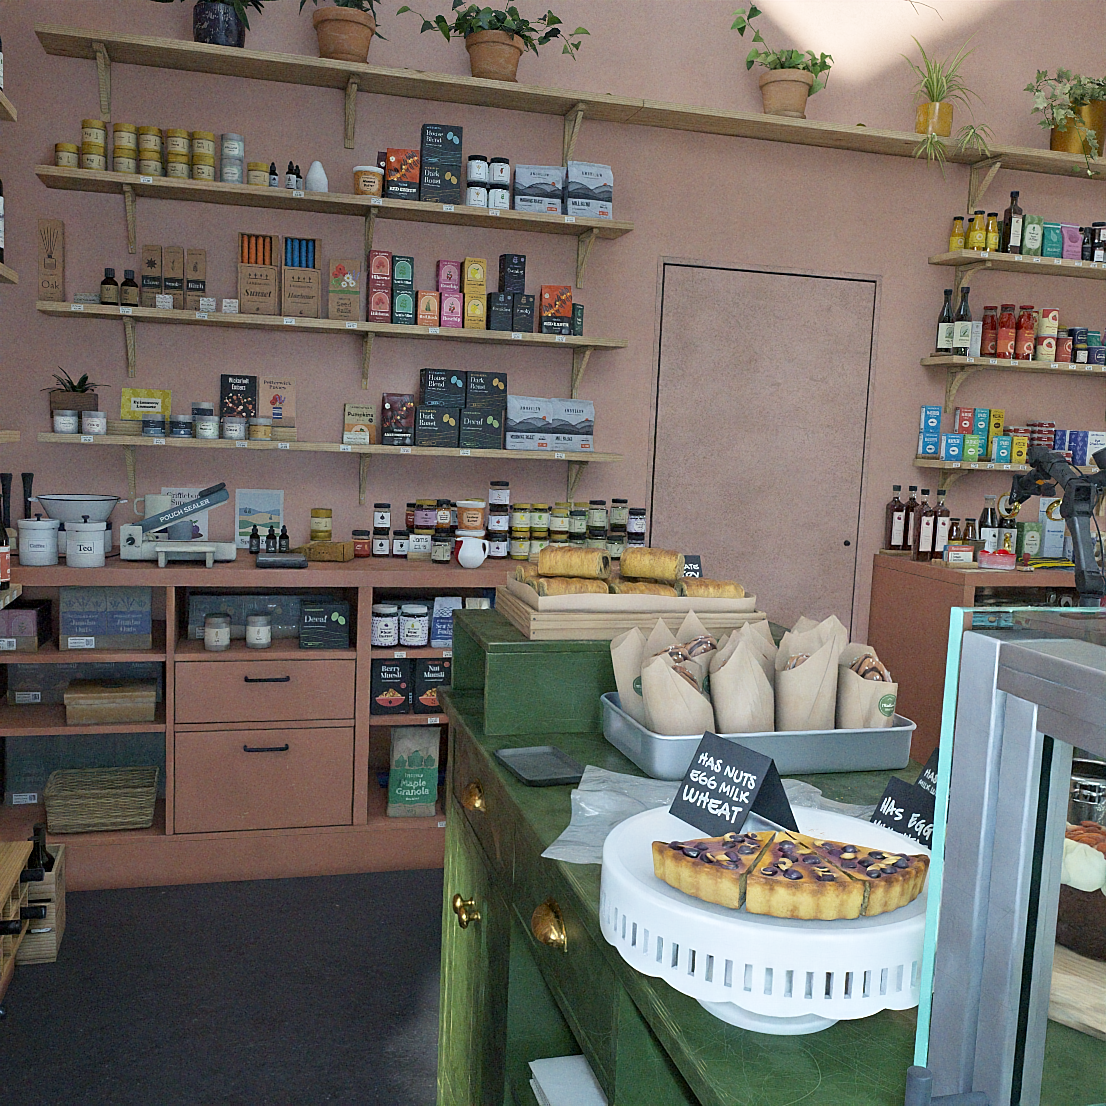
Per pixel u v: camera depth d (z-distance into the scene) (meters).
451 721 1.907
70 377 3.608
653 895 0.863
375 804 3.612
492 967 1.711
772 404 4.265
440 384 3.731
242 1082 2.331
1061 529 4.360
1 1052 2.403
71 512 3.409
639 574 1.883
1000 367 4.352
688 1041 0.887
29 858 2.892
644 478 4.164
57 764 3.491
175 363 3.687
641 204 4.038
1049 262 4.257
